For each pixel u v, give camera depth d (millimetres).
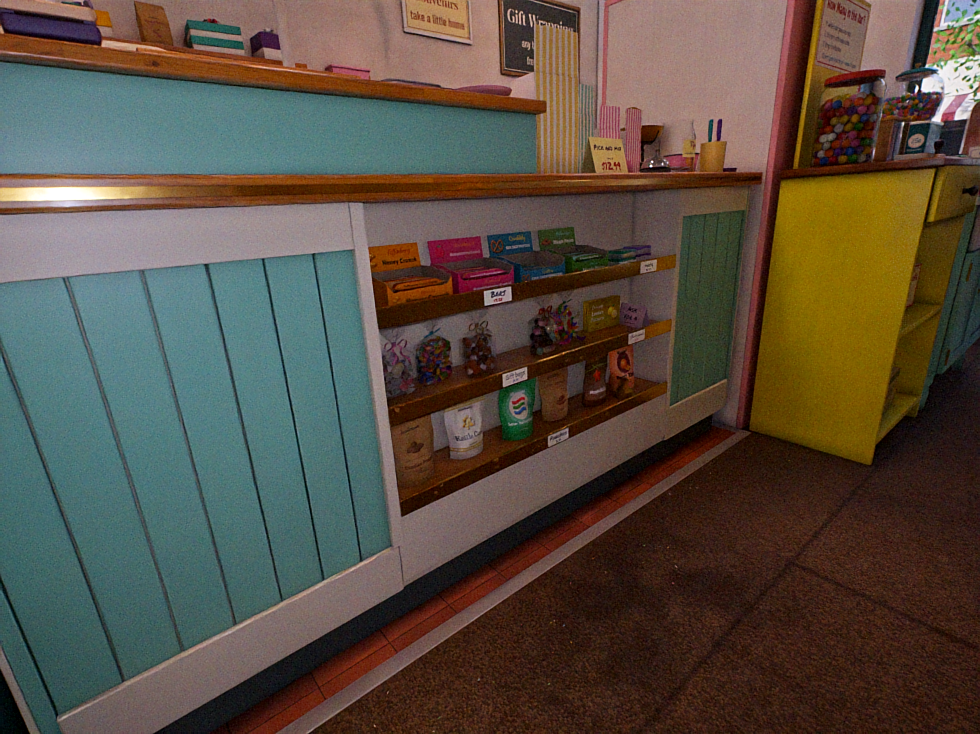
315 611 927
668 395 1579
